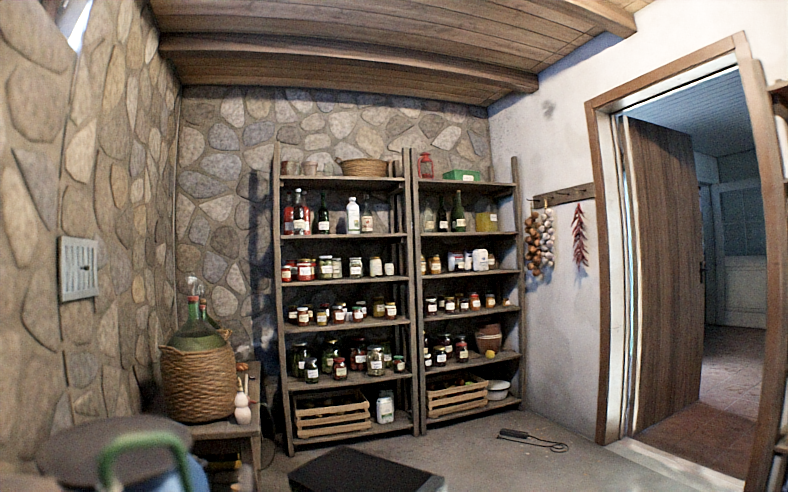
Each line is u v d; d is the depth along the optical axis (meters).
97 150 1.153
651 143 2.193
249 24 1.833
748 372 2.552
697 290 2.305
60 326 0.867
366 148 2.837
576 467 1.811
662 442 1.864
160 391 1.726
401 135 2.943
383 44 2.170
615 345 2.025
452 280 3.006
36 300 0.745
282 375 2.170
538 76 2.553
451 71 2.315
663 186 2.207
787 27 0.950
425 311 2.816
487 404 2.682
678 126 3.495
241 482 0.472
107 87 1.173
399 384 2.753
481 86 2.802
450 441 2.325
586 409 2.157
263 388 2.486
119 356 1.308
